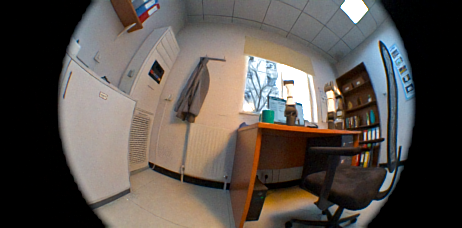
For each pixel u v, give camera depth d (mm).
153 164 884
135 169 601
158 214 271
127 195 247
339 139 644
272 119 570
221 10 1403
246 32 1668
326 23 1053
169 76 1235
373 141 212
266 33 1749
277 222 378
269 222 394
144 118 910
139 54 712
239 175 635
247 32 1672
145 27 708
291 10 1142
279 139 1119
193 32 1528
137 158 677
